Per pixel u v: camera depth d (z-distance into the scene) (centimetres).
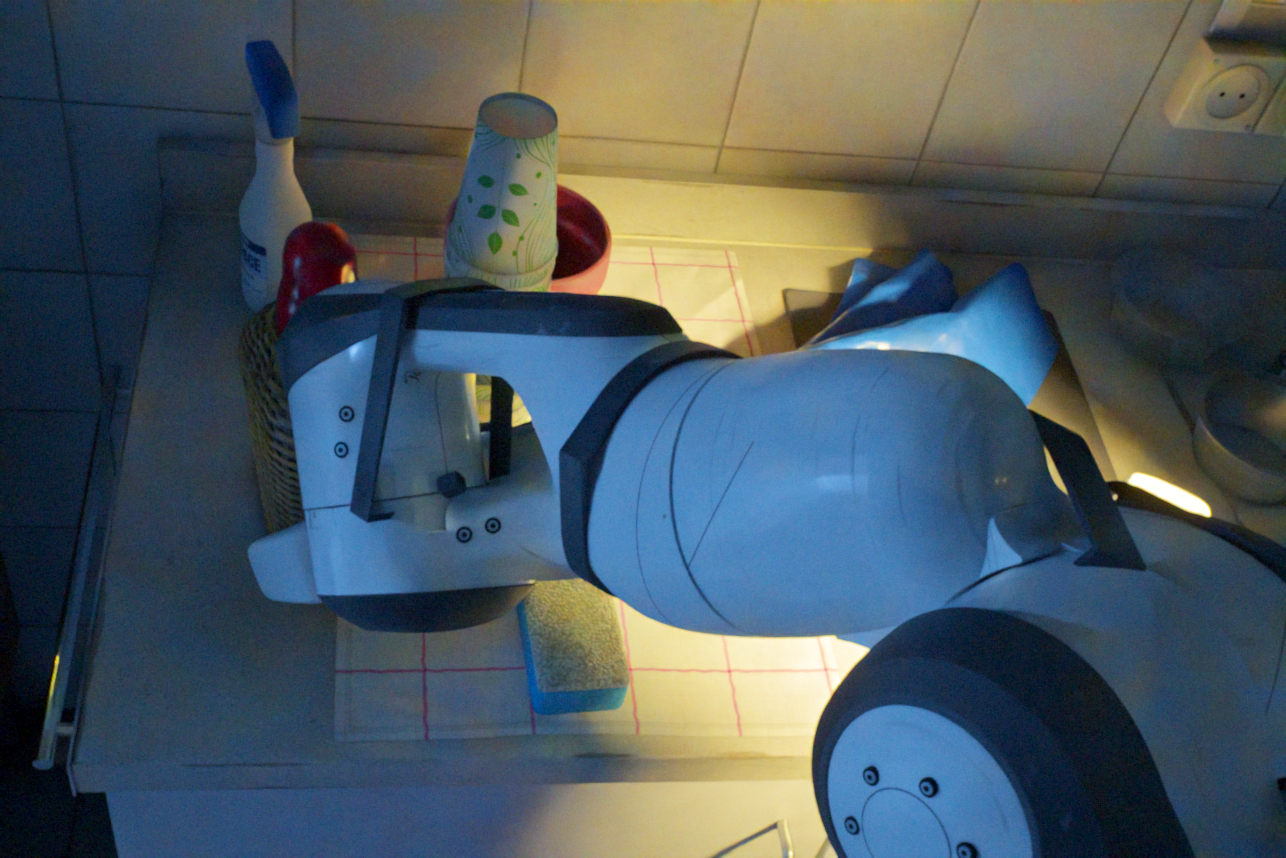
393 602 70.8
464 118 132.0
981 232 146.4
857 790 41.0
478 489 72.7
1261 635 44.8
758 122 135.8
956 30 130.6
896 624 50.2
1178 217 147.8
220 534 109.5
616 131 134.8
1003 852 38.1
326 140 132.1
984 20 130.1
